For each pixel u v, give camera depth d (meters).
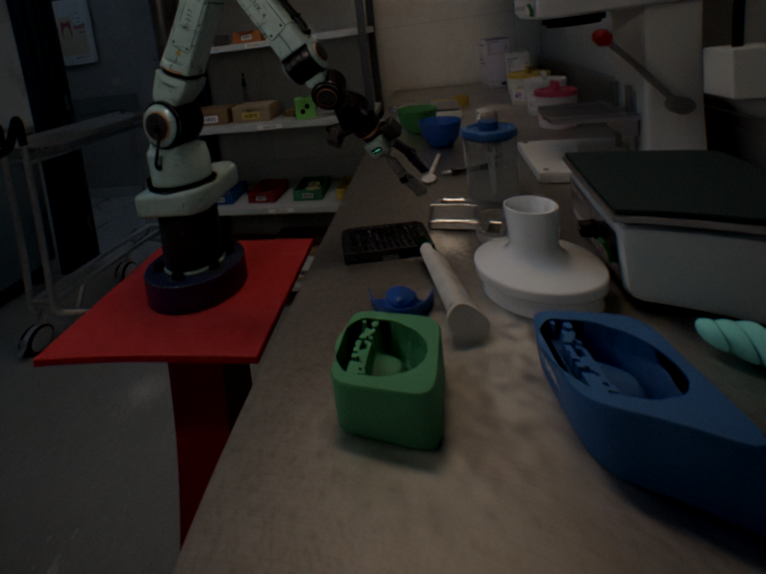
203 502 0.360
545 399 0.404
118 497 1.469
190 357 0.650
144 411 1.719
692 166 0.581
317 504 0.345
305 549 0.326
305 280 0.622
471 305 0.468
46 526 1.475
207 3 0.702
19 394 1.958
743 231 0.460
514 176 0.905
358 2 1.871
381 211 0.814
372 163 1.104
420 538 0.324
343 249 0.688
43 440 1.721
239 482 0.367
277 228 2.507
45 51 2.778
